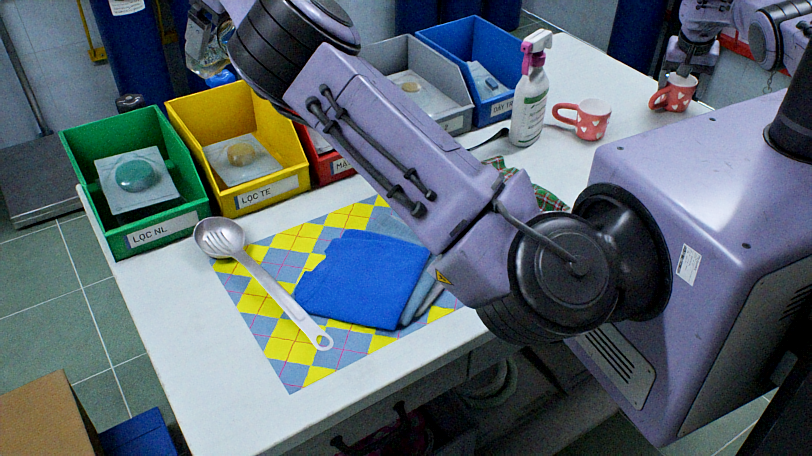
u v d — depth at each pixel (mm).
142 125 1217
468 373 1082
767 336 538
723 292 468
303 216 1164
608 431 1852
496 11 3714
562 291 481
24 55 2700
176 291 1025
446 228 500
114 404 1908
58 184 2565
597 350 637
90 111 2981
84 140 1172
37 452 1370
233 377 904
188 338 955
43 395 1475
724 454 1800
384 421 1011
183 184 1225
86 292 2242
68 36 2752
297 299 997
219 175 1191
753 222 477
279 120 1219
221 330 967
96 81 2921
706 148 549
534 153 1316
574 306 483
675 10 2858
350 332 963
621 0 3080
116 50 2660
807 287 510
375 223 1123
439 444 1386
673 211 492
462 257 486
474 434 1251
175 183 1228
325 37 516
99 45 2841
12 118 2813
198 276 1050
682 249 492
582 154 1314
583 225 510
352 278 1010
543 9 3911
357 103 514
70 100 2905
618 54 3203
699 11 1186
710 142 556
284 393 885
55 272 2313
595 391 1690
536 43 1183
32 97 2744
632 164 531
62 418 1431
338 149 527
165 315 988
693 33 1264
